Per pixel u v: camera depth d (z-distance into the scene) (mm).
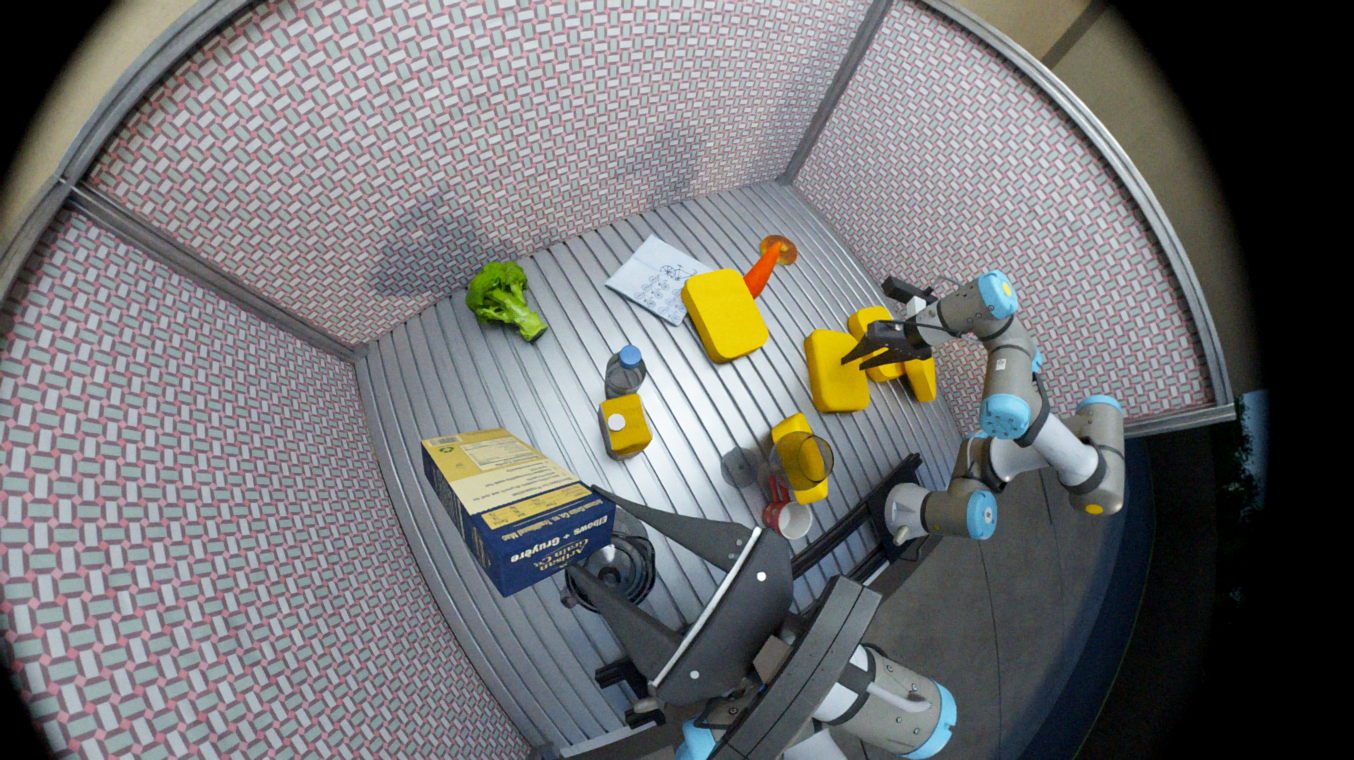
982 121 201
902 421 580
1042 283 255
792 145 589
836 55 317
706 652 166
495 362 603
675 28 256
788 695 98
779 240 638
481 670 472
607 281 622
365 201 328
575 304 621
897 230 519
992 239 317
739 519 539
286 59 102
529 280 633
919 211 439
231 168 153
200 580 137
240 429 255
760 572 177
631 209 651
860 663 130
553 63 271
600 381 600
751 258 655
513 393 582
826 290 645
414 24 149
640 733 1077
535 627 506
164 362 154
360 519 430
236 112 109
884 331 372
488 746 354
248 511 230
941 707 92
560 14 203
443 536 537
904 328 354
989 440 333
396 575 444
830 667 96
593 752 1049
